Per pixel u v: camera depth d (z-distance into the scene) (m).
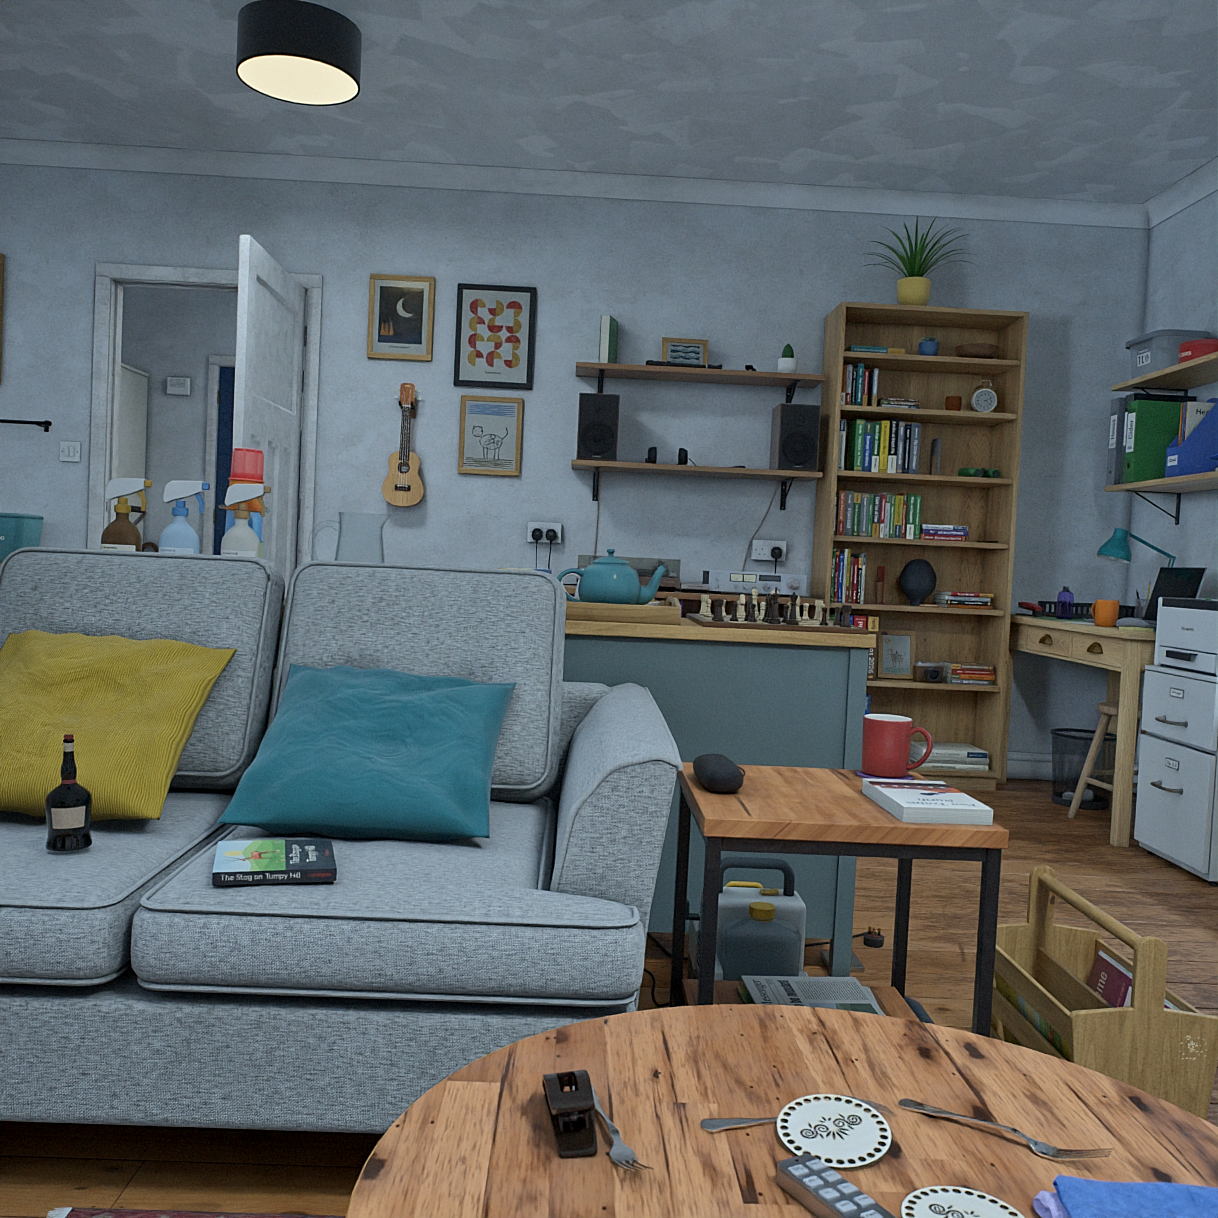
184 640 2.076
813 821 1.536
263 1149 1.656
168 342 7.214
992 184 4.714
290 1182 1.574
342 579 2.139
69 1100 1.464
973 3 3.234
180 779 2.038
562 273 4.888
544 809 2.108
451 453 4.907
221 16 3.537
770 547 4.924
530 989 1.457
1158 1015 1.579
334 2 3.411
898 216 4.916
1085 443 4.977
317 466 4.894
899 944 1.942
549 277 4.887
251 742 2.064
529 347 4.875
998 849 1.545
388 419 4.894
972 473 4.710
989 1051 1.212
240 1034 1.466
